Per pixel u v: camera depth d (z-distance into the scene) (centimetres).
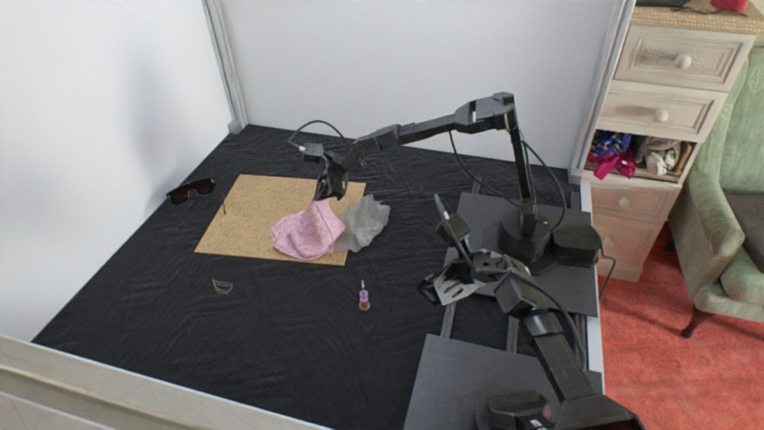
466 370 101.2
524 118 151.1
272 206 146.1
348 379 102.9
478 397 95.7
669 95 167.2
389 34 145.2
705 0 158.7
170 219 142.7
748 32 146.8
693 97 164.9
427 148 168.6
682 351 196.3
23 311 108.1
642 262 217.5
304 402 99.1
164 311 117.2
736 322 206.5
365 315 115.5
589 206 144.7
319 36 151.9
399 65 150.9
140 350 109.0
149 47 132.6
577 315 112.0
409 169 159.8
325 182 119.8
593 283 118.4
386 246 132.9
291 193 150.7
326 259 129.2
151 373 104.6
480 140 160.7
